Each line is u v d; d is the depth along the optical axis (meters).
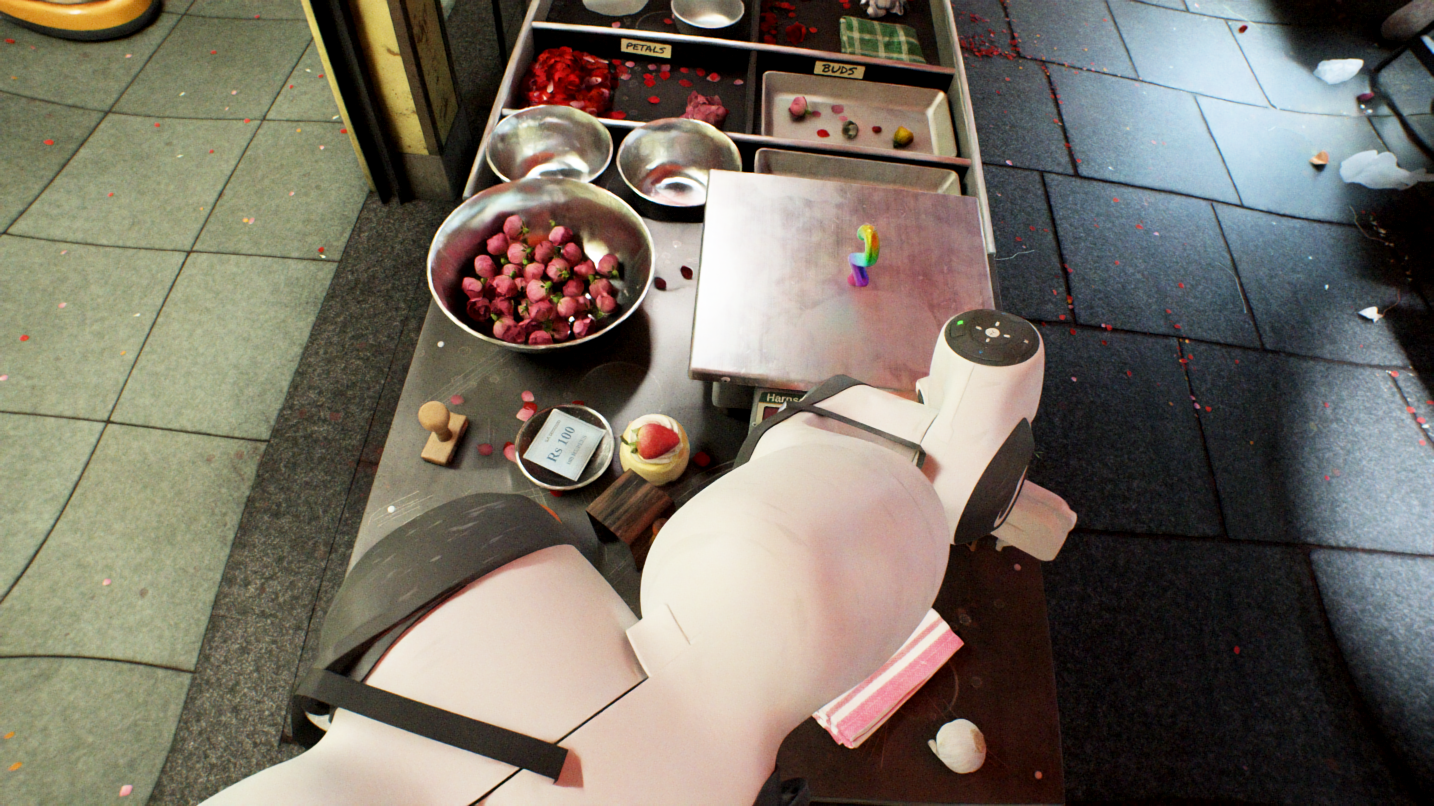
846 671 0.272
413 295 1.989
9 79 2.291
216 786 1.376
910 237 0.888
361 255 2.042
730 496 0.285
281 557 1.620
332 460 1.742
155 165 2.170
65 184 2.106
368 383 1.849
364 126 1.933
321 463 1.736
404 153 2.014
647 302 0.968
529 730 0.243
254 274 1.989
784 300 0.828
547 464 0.819
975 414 0.545
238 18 2.558
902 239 0.885
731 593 0.263
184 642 1.508
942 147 1.225
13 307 1.881
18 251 1.971
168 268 1.980
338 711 0.251
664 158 1.147
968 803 0.705
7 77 2.294
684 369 0.922
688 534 0.280
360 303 1.964
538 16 1.280
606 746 0.246
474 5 2.636
